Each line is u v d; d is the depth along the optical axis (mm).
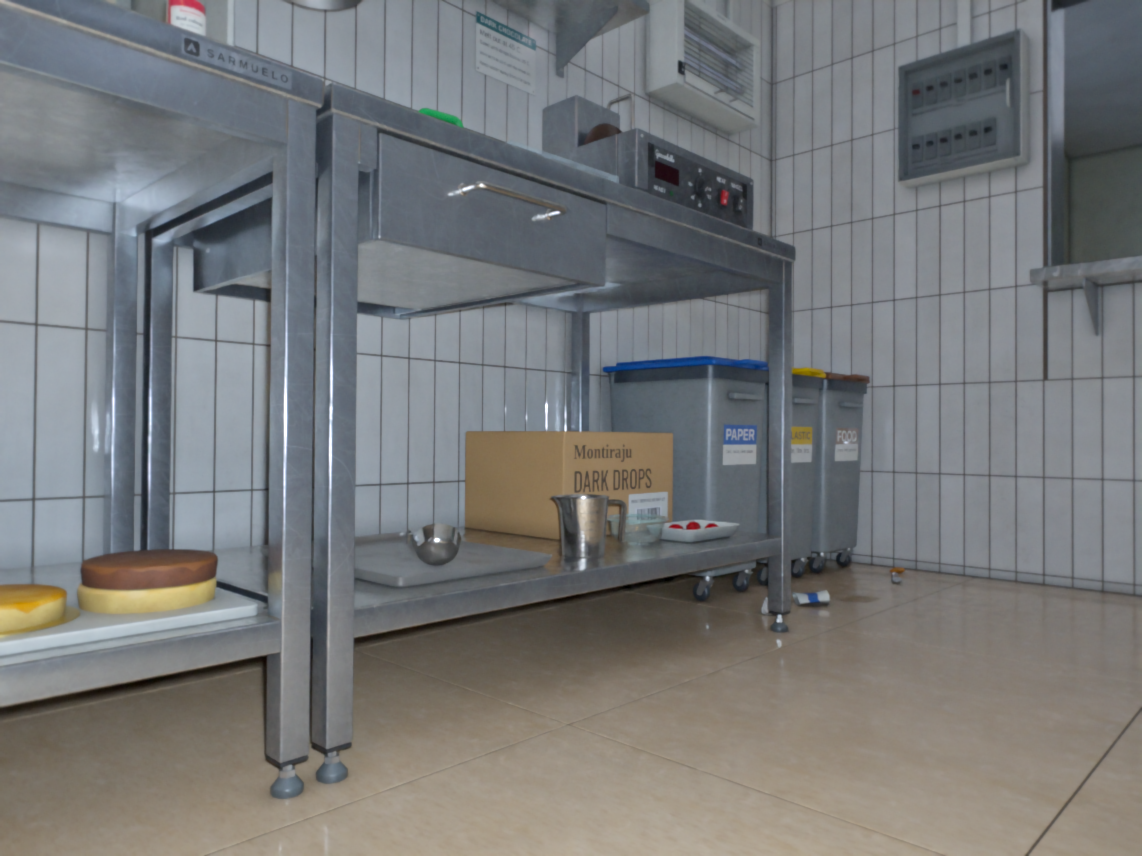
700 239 1634
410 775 1066
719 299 2926
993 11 2640
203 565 1013
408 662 1599
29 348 1395
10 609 861
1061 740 1207
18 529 1382
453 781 1048
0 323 1365
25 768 1079
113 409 1438
